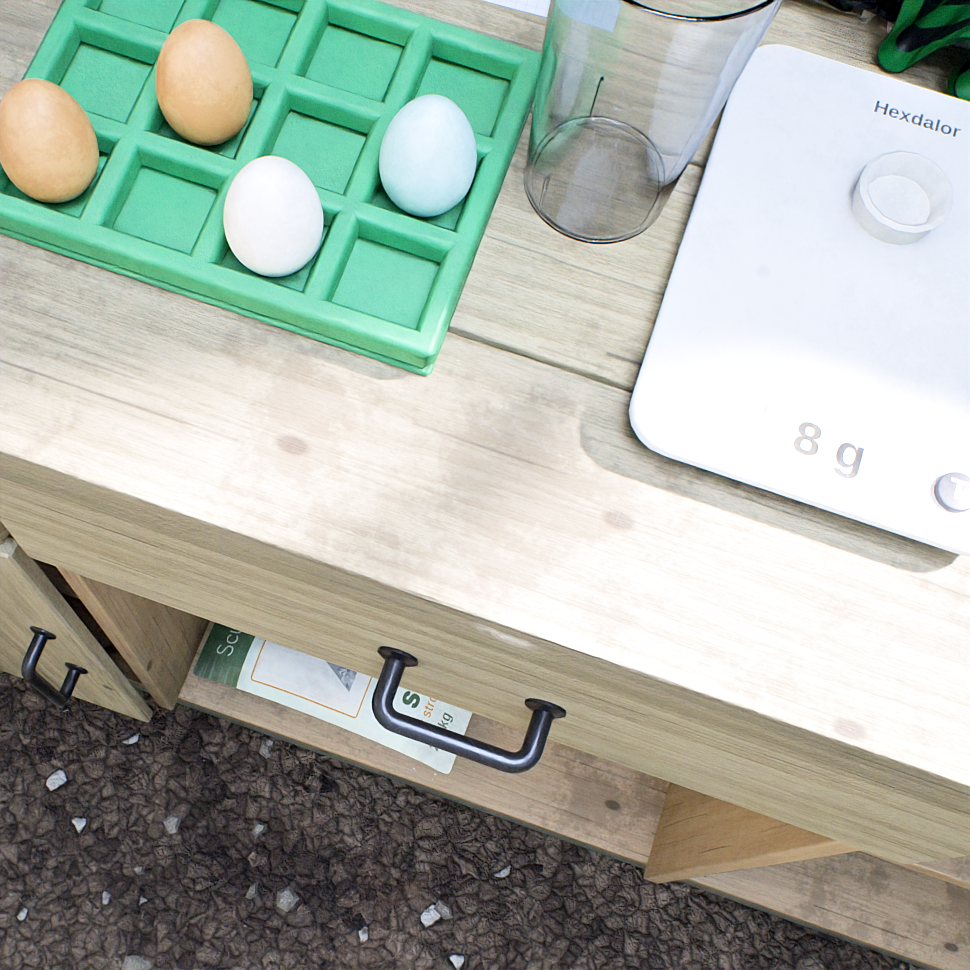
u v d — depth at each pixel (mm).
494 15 544
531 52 514
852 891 1188
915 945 1176
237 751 1316
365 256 503
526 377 495
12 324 493
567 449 487
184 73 468
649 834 1196
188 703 1231
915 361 483
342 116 510
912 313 489
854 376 481
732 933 1282
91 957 1252
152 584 616
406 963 1262
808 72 520
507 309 503
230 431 484
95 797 1297
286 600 553
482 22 542
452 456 484
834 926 1178
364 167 496
